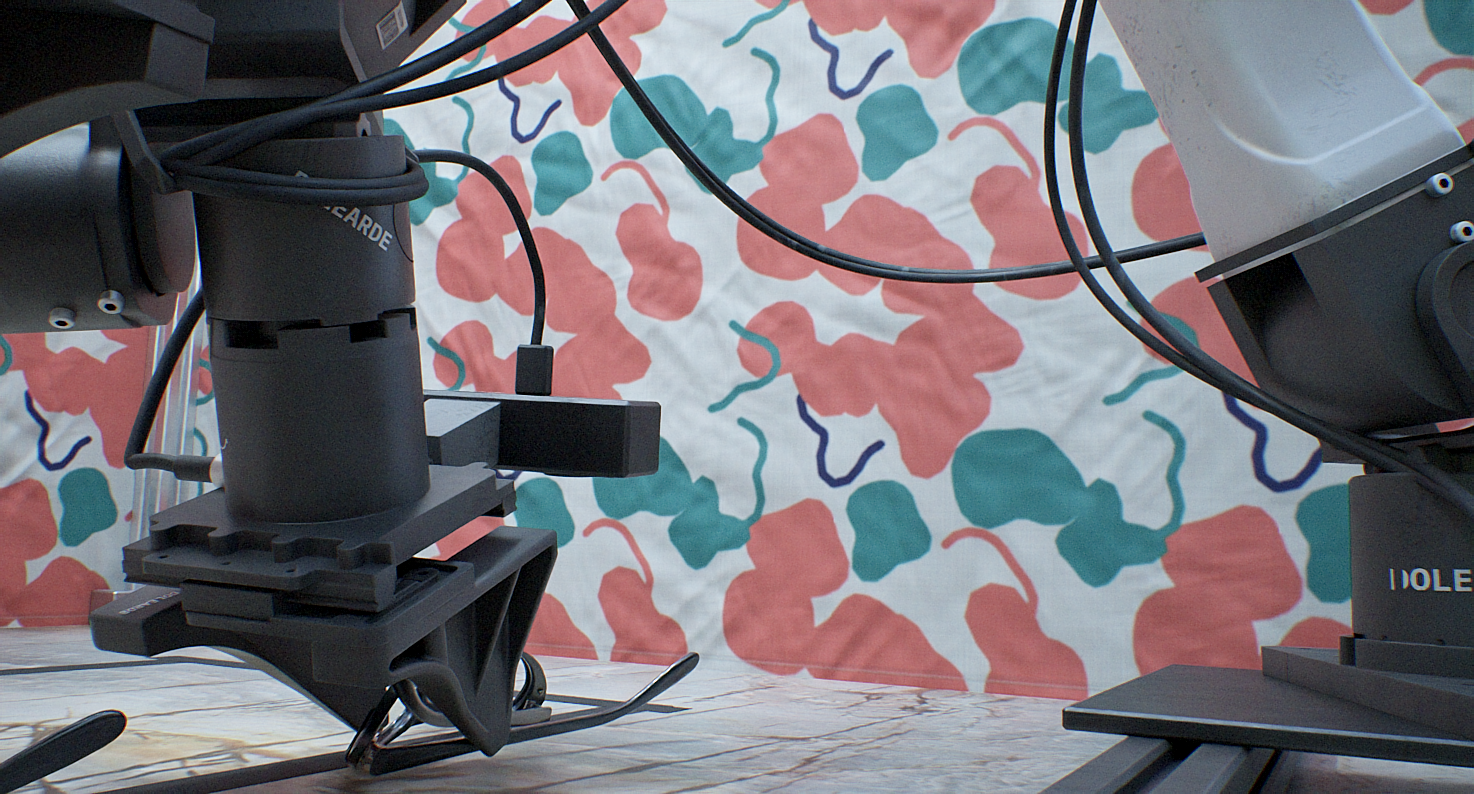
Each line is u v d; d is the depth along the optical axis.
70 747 0.278
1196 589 0.682
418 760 0.410
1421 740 0.301
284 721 0.510
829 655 0.770
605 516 0.854
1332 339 0.374
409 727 0.457
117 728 0.283
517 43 0.941
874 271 0.542
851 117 0.810
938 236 0.774
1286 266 0.414
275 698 0.581
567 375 0.883
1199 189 0.406
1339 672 0.391
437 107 0.968
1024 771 0.456
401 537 0.344
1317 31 0.375
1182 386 0.699
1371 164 0.362
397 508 0.359
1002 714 0.626
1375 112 0.369
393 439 0.355
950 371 0.759
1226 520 0.680
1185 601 0.684
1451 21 0.663
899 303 0.779
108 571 1.000
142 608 0.353
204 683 0.628
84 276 0.328
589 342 0.878
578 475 0.435
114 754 0.420
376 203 0.336
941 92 0.785
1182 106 0.394
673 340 0.848
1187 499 0.690
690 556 0.821
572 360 0.882
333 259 0.336
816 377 0.798
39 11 0.253
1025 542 0.726
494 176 0.422
